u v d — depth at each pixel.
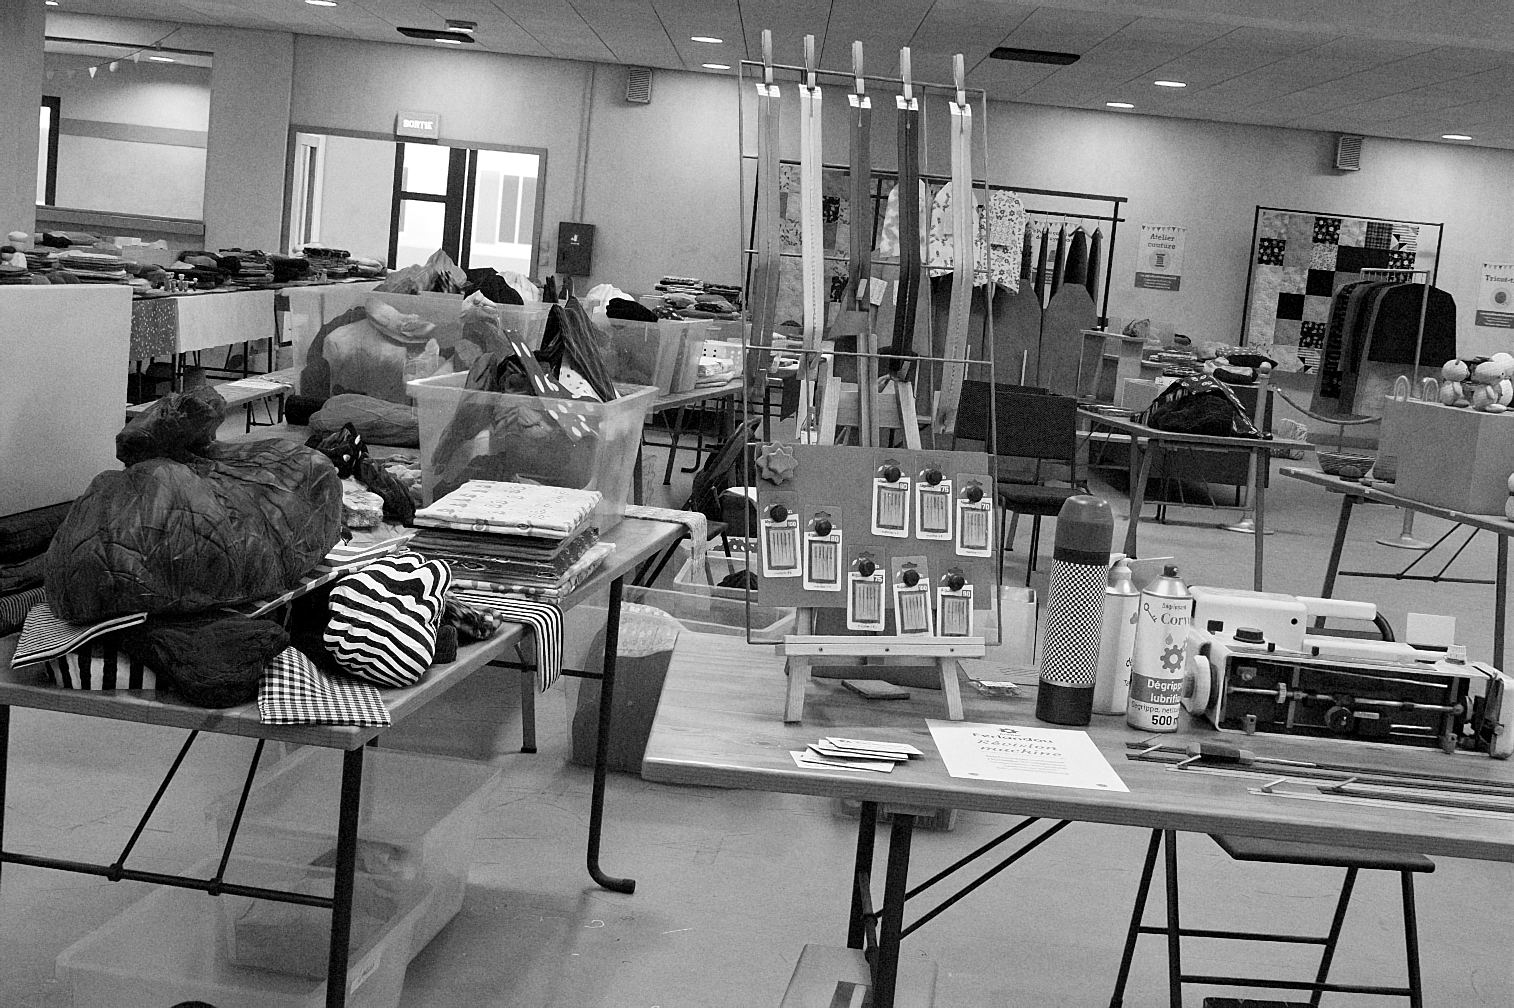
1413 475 6.468
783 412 9.637
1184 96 17.179
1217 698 2.808
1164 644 2.747
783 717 2.643
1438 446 6.350
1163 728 2.762
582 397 3.989
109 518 2.444
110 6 18.377
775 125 2.691
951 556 2.715
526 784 5.082
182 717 2.406
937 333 12.836
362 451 3.651
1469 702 2.825
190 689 2.401
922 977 2.974
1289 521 12.690
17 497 2.761
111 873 2.766
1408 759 2.747
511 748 5.416
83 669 2.436
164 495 2.484
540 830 4.707
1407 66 13.519
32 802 4.552
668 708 2.632
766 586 2.611
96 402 2.964
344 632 2.582
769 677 2.881
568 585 3.344
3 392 2.692
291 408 5.559
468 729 5.574
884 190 19.232
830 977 2.938
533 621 3.091
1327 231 19.226
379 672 2.572
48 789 4.661
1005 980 4.008
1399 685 2.867
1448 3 9.907
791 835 4.860
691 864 4.560
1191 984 4.087
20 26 12.731
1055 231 19.480
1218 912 4.577
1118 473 14.774
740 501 8.529
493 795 4.957
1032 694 2.936
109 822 4.462
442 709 5.772
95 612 2.415
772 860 4.647
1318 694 2.832
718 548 7.474
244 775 4.925
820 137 2.715
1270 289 19.296
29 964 3.615
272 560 2.588
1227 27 12.401
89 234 16.600
